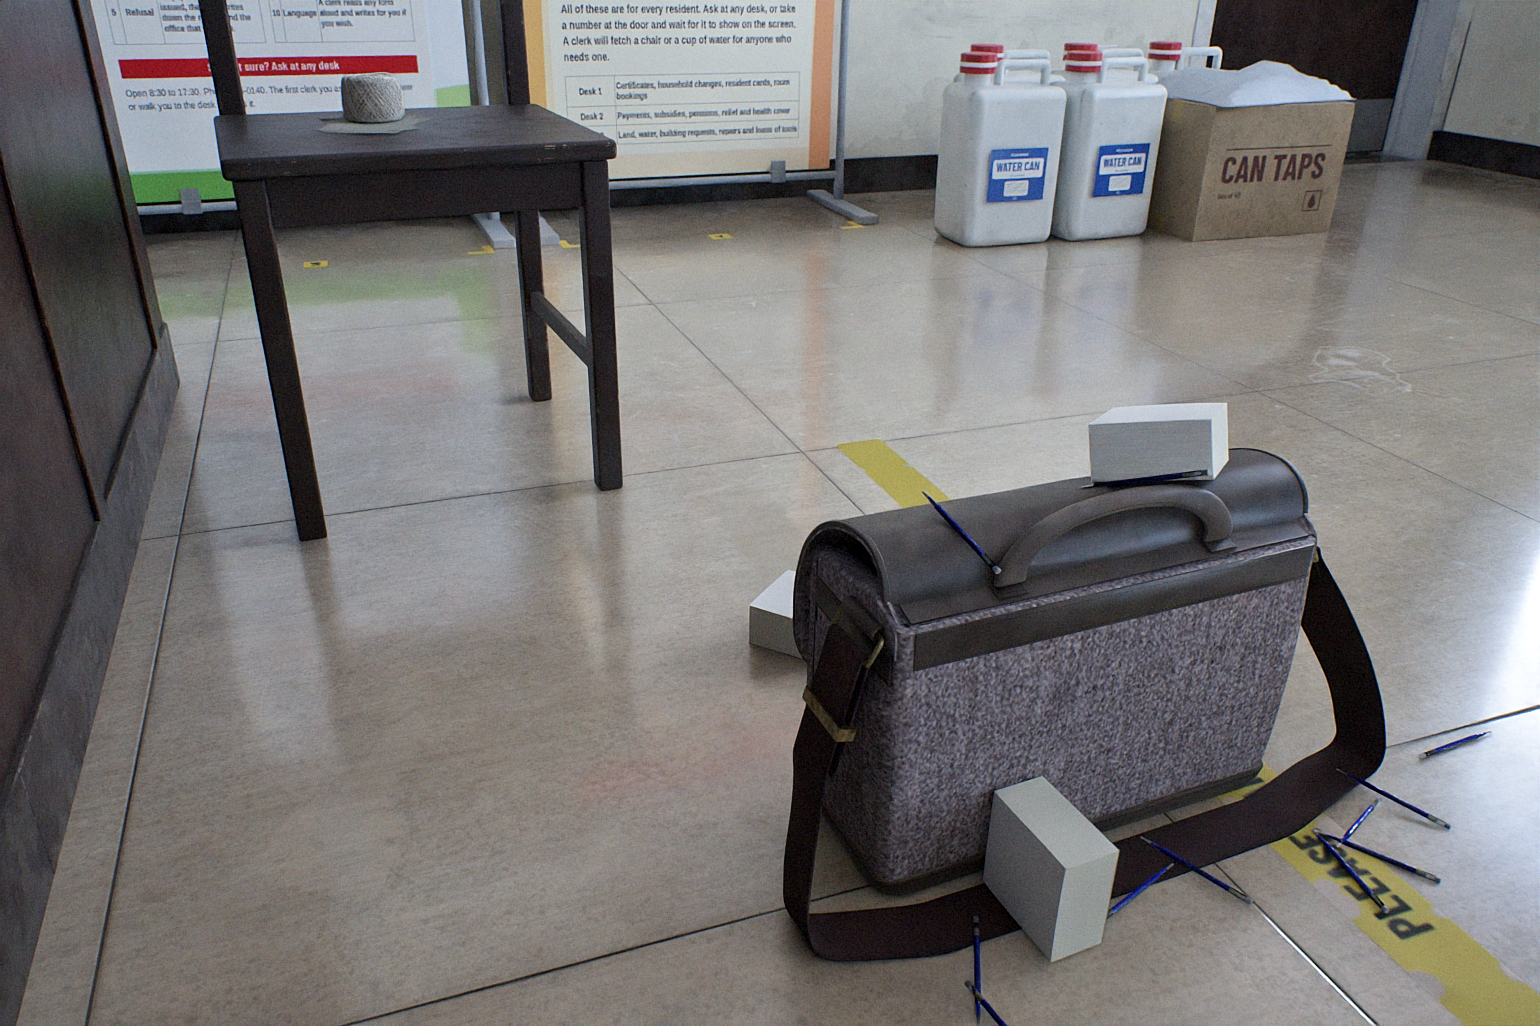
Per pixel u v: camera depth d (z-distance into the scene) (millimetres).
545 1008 769
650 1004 773
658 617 1221
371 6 2612
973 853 870
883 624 764
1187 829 931
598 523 1419
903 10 3205
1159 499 807
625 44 2840
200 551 1340
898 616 763
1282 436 1706
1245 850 911
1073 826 805
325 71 2636
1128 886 873
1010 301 2350
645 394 1832
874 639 765
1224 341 2124
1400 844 922
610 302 1399
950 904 854
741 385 1876
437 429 1688
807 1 2941
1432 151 4067
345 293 2340
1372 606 1261
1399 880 885
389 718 1056
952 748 806
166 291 2337
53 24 1344
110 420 1328
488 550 1352
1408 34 4022
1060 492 844
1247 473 882
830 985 789
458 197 1281
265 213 1203
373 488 1502
